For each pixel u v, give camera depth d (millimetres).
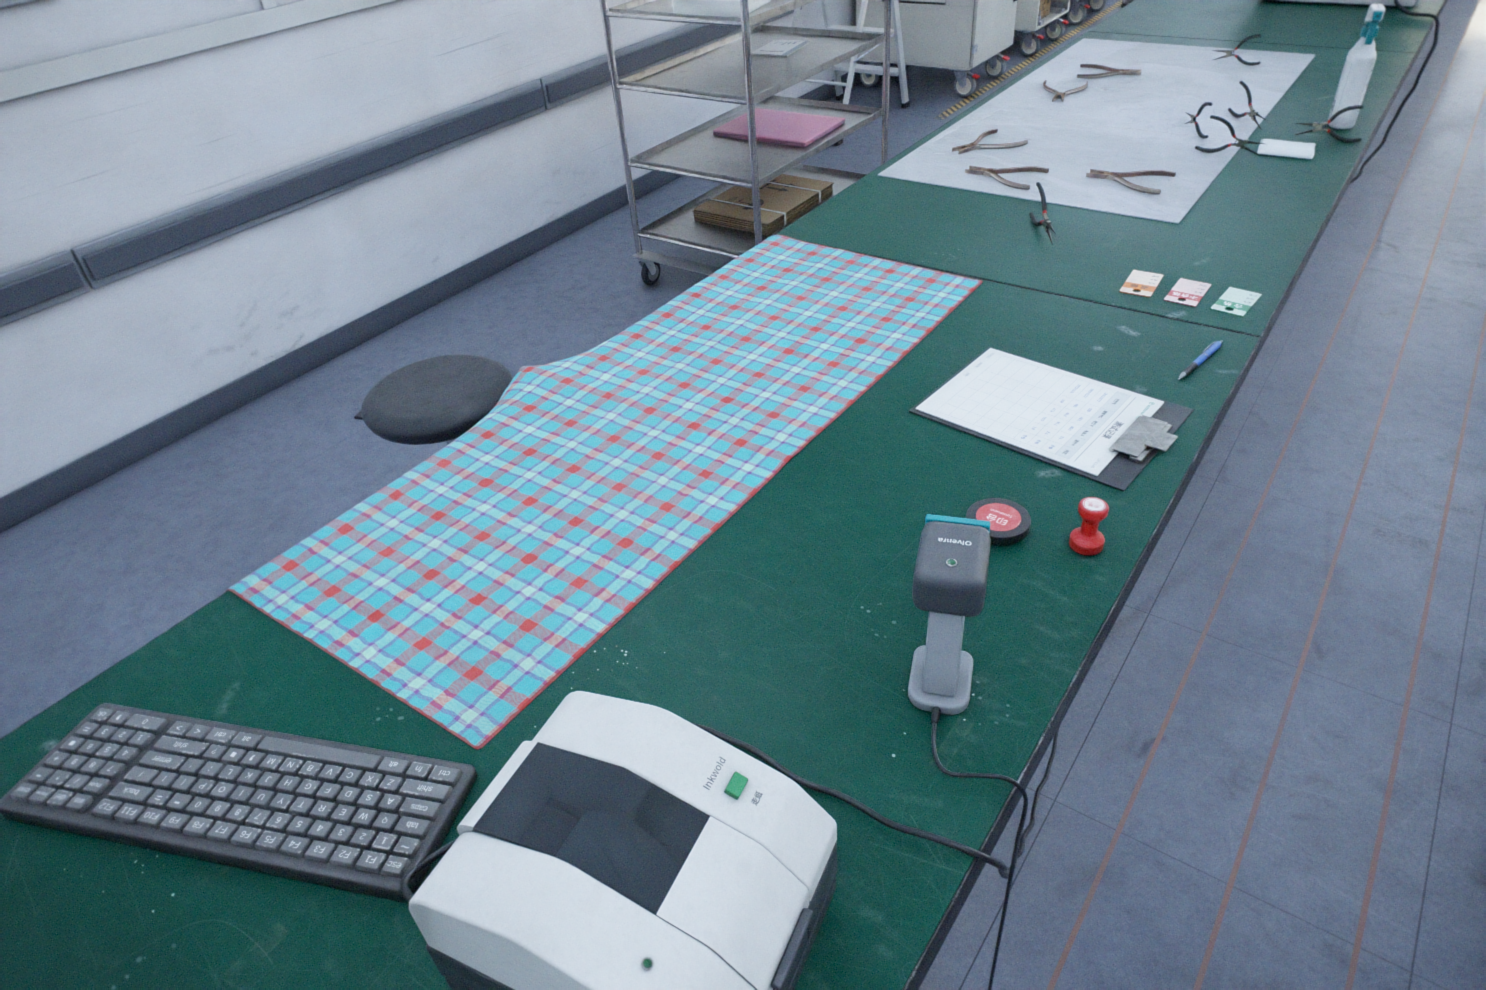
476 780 892
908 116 5025
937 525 902
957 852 799
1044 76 2609
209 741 931
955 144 2216
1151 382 1352
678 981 595
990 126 2302
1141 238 1738
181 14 2595
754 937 635
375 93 3132
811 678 962
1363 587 2090
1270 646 1976
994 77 5470
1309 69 2493
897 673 959
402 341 3371
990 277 1656
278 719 970
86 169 2526
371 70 3095
